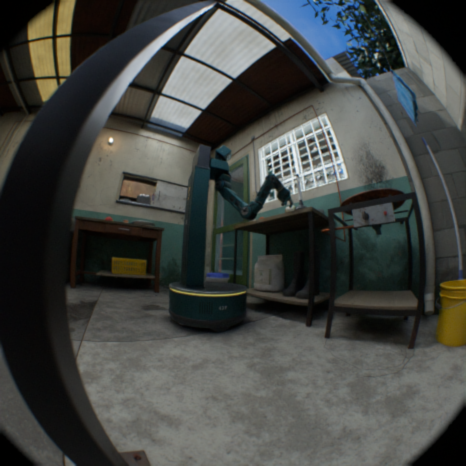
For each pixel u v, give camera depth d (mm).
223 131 2740
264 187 977
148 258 2414
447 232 413
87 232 1902
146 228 1931
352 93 944
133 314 1011
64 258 108
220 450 152
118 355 481
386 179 852
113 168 2201
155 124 2463
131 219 2358
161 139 2711
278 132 1858
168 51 1012
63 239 103
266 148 2100
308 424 196
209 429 217
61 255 100
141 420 208
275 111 1901
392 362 295
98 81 83
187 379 424
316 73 1102
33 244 63
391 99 608
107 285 1906
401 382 176
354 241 1098
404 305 404
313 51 771
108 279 2069
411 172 625
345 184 1176
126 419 195
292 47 838
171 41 865
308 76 1090
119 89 124
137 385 342
